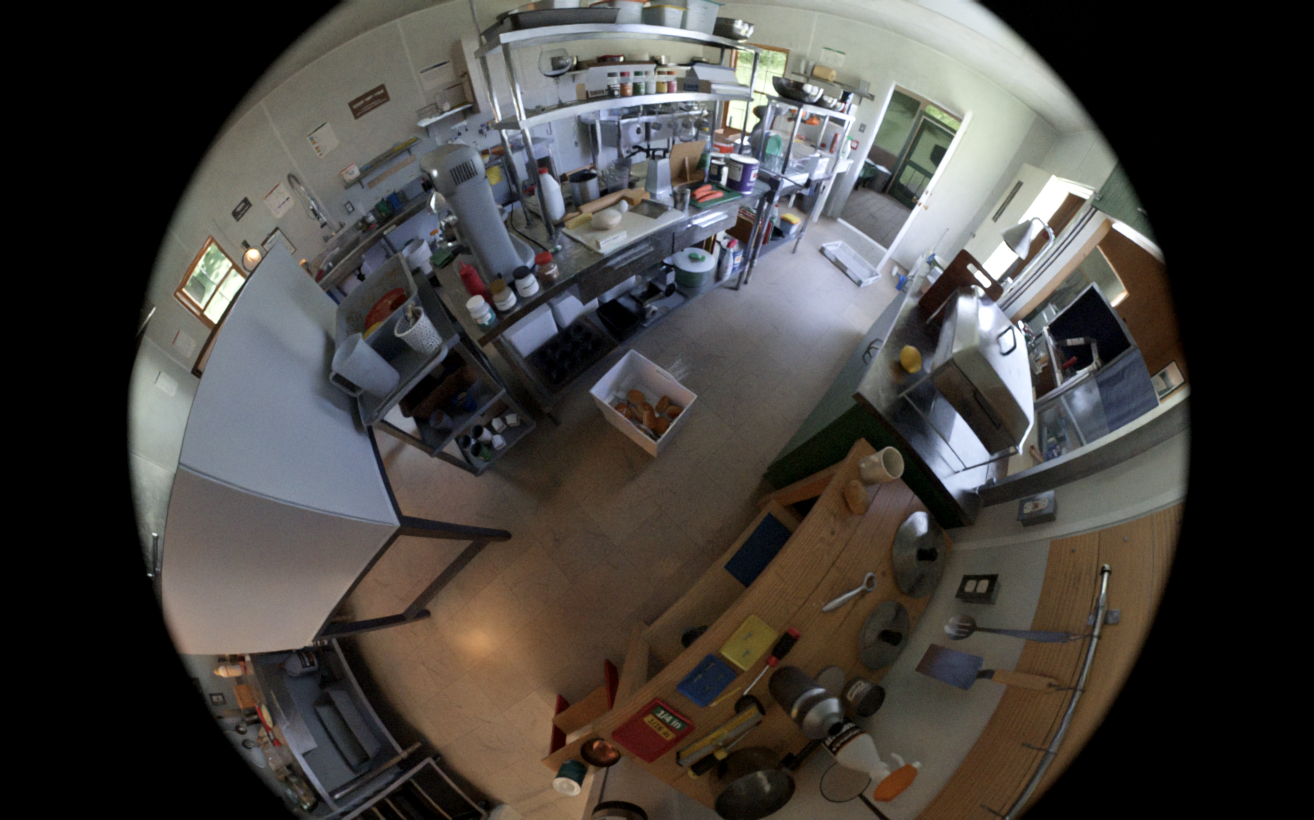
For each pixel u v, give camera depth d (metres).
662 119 2.107
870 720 0.356
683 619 1.023
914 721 0.261
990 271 1.215
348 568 0.475
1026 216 0.652
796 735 0.393
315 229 0.981
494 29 0.225
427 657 1.029
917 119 2.008
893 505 0.611
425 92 0.855
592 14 0.274
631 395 1.605
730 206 1.142
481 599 1.215
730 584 1.080
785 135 2.128
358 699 0.633
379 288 0.805
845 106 1.526
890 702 0.358
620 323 1.536
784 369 1.786
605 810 0.367
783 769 0.296
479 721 0.908
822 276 2.219
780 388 1.729
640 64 0.576
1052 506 0.256
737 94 0.807
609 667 1.071
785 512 1.197
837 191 2.437
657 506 1.448
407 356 0.742
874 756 0.225
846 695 0.410
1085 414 0.616
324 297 0.729
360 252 1.227
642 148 2.724
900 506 0.610
